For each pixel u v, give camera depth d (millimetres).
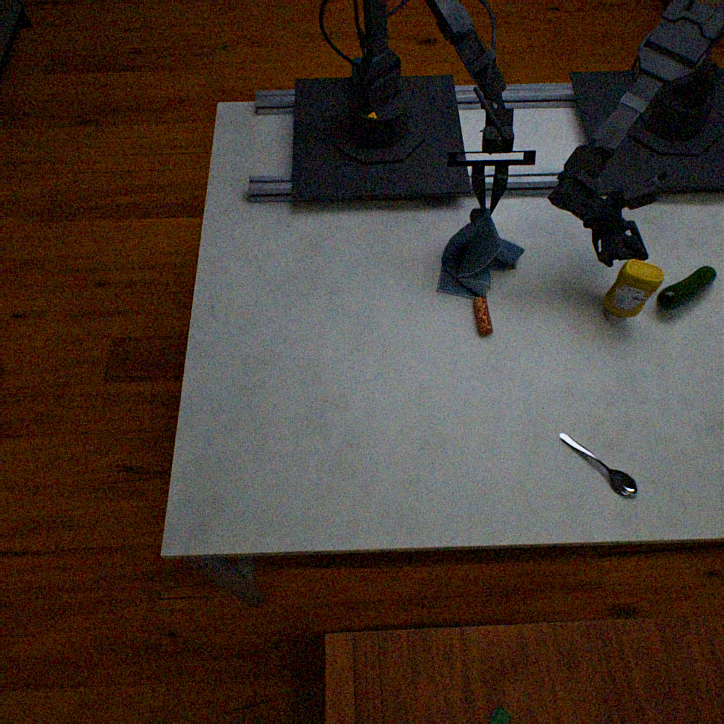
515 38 2872
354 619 1650
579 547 1739
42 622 1651
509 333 1158
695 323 1166
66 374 2018
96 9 3000
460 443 1051
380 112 1270
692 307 1184
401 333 1159
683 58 996
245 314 1182
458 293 1199
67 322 2117
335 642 953
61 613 1662
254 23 2938
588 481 1017
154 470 1856
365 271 1230
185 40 2877
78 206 2376
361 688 922
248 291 1208
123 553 1738
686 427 1063
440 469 1029
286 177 1302
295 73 2757
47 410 1955
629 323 1167
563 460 1035
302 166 1309
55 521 1783
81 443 1900
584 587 1687
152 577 1706
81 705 1556
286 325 1169
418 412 1080
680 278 1218
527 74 2745
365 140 1310
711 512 991
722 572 1704
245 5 3010
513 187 1315
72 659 1607
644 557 1725
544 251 1253
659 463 1032
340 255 1250
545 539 972
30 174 2461
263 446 1050
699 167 1302
